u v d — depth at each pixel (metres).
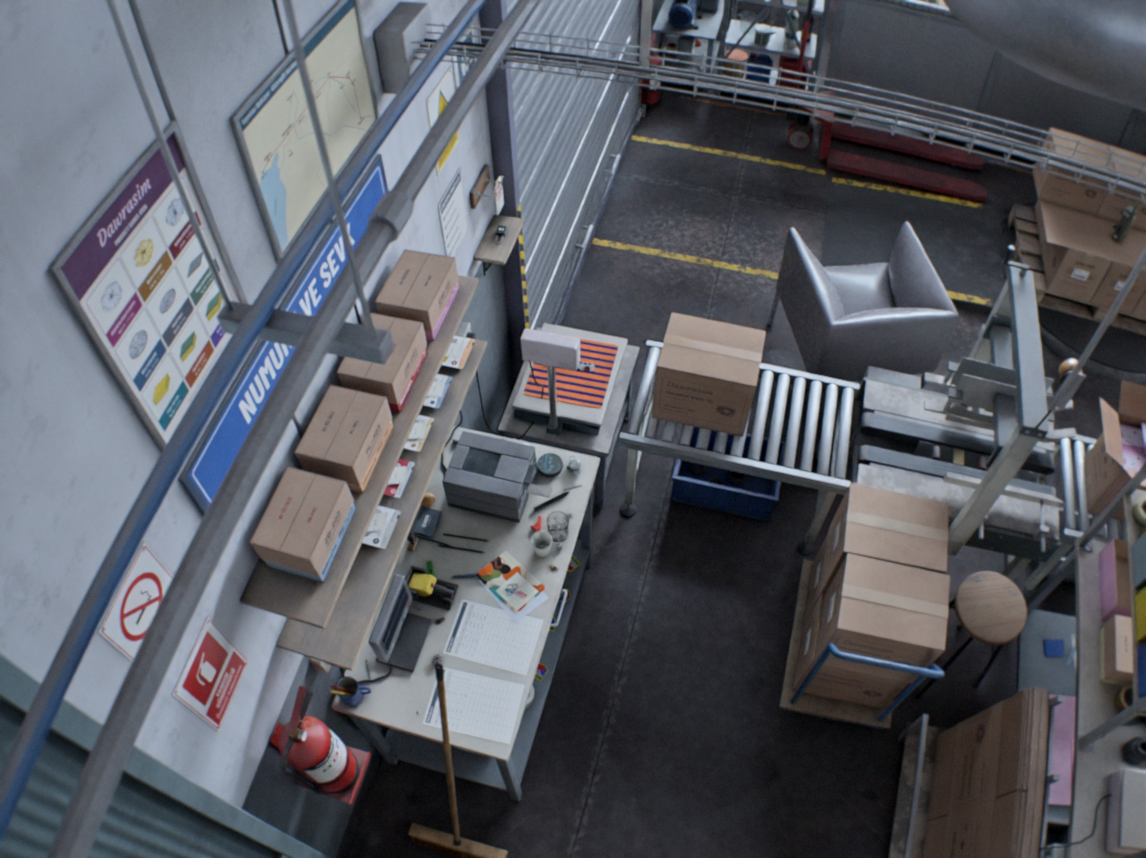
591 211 5.113
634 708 3.633
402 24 2.100
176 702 1.852
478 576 3.047
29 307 1.196
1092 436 4.378
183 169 1.497
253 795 2.335
